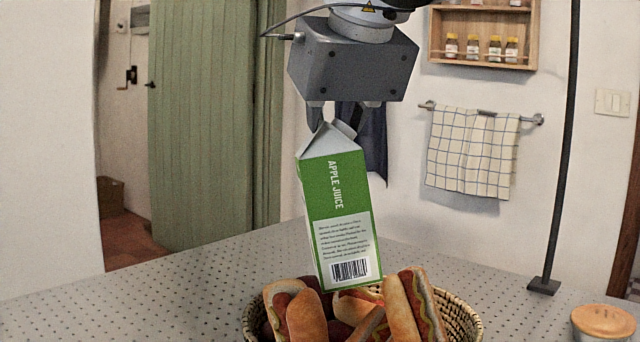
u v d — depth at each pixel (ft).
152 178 9.797
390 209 7.169
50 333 2.186
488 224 6.249
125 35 11.270
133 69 11.122
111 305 2.589
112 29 11.696
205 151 8.460
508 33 5.711
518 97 5.780
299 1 7.638
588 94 5.225
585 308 2.527
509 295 2.995
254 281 3.098
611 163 5.155
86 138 3.189
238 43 7.573
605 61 5.035
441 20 6.241
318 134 1.774
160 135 9.376
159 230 9.906
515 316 2.717
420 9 6.424
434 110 6.224
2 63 2.586
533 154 5.758
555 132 5.546
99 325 2.359
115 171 12.375
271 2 7.229
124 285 2.858
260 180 7.807
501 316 2.723
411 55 1.619
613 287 5.217
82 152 3.180
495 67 5.908
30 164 2.866
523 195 5.904
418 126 6.707
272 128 7.593
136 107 11.238
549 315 2.709
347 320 2.054
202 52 8.191
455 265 3.482
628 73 4.883
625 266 5.105
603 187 5.249
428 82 6.519
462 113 6.002
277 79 7.500
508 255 6.119
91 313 2.464
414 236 6.975
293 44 1.647
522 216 5.943
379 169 7.152
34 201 2.922
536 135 5.703
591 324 2.321
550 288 2.992
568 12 5.213
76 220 3.207
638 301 7.888
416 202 6.885
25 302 2.442
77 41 2.997
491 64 5.648
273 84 7.456
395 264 3.480
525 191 5.881
